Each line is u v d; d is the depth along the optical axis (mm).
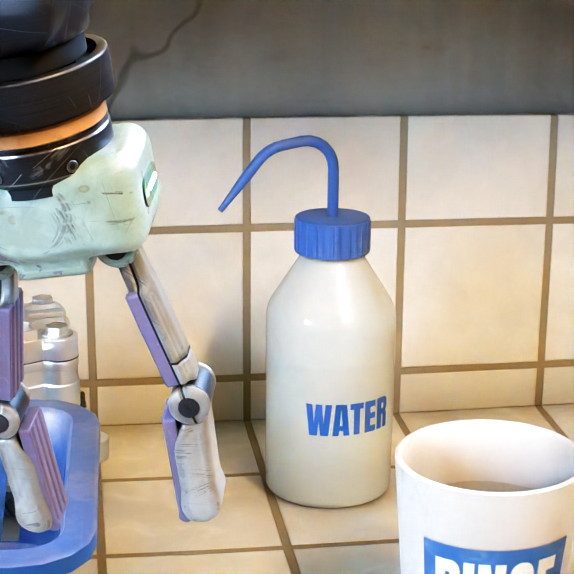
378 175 914
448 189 923
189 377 405
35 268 384
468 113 921
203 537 780
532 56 916
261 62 894
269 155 779
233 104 899
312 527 793
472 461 665
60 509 433
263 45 891
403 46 903
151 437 918
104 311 915
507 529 589
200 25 882
